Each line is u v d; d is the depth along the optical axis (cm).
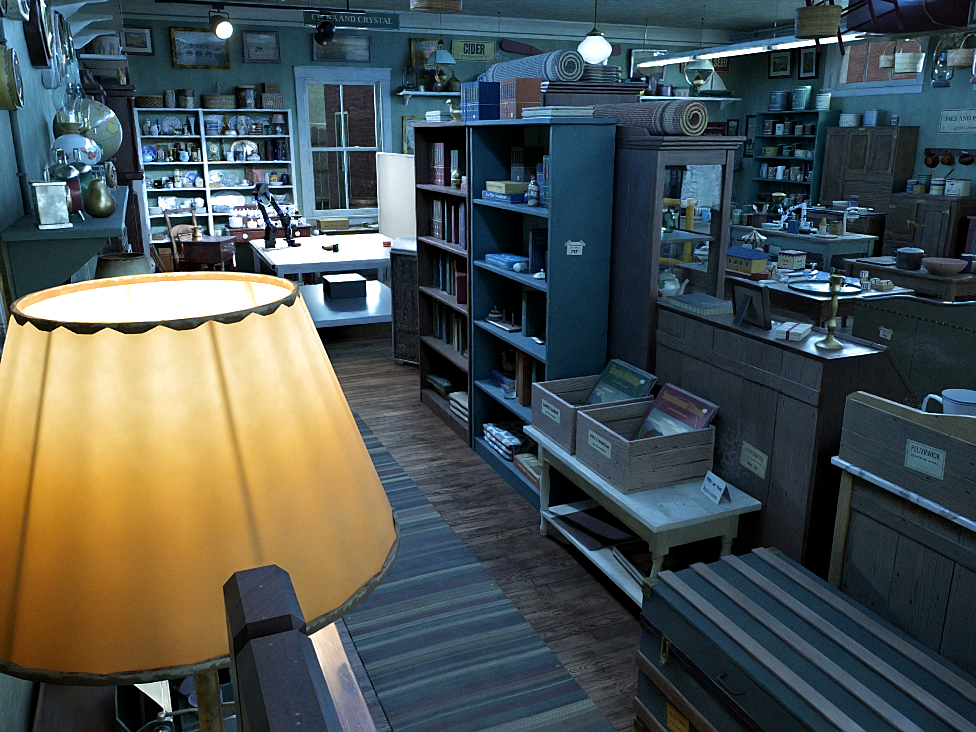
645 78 1094.9
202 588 57.5
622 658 272.8
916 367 433.8
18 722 137.1
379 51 951.4
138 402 57.1
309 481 63.4
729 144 325.8
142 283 76.9
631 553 306.2
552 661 270.5
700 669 204.9
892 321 444.9
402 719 243.8
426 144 490.9
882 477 231.8
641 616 229.0
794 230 776.4
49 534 56.6
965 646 214.8
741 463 287.3
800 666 189.3
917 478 220.9
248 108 889.0
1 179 181.6
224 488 58.7
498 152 411.1
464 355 469.0
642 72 1091.0
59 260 183.8
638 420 318.1
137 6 840.3
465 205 438.5
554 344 350.6
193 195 911.0
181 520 57.1
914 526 225.2
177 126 884.8
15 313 60.1
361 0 861.2
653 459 282.2
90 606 56.0
